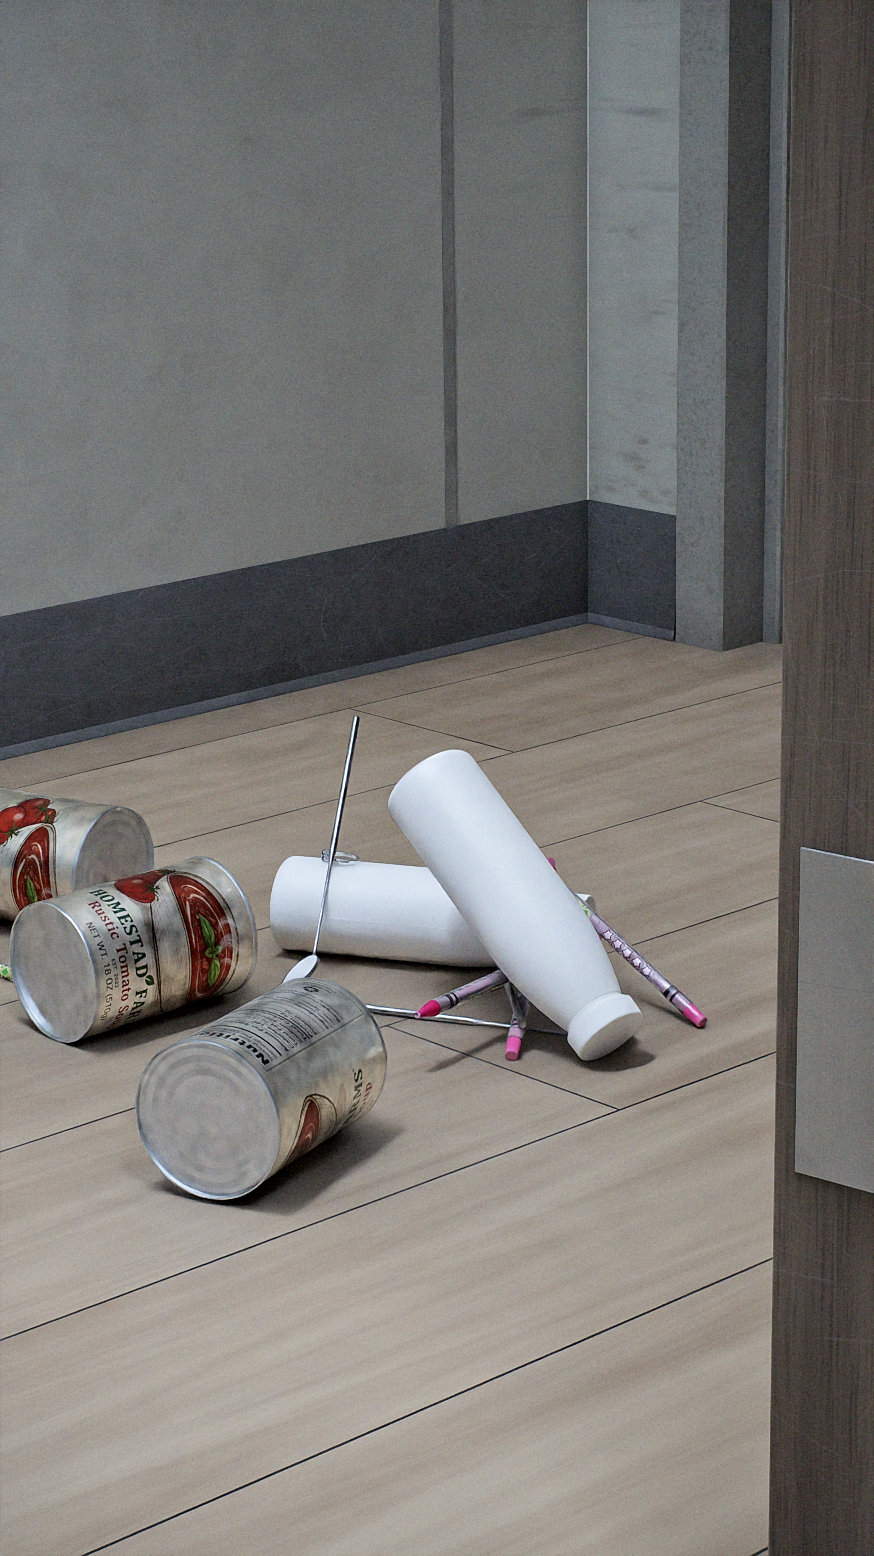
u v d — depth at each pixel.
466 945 1.938
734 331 2.643
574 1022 1.795
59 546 2.429
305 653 2.610
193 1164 1.632
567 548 2.788
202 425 2.498
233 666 2.562
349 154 2.546
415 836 1.854
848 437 1.058
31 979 1.863
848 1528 1.154
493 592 2.738
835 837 1.094
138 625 2.491
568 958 1.798
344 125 2.537
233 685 2.565
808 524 1.074
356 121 2.545
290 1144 1.618
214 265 2.477
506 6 2.627
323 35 2.506
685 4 2.598
